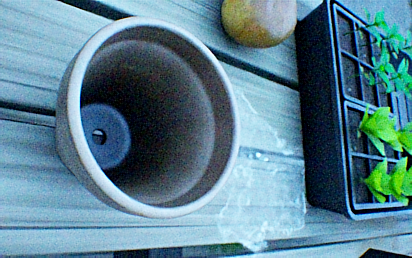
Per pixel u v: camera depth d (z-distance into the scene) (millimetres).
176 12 347
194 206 196
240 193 366
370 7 2912
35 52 248
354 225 518
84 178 169
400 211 489
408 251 646
